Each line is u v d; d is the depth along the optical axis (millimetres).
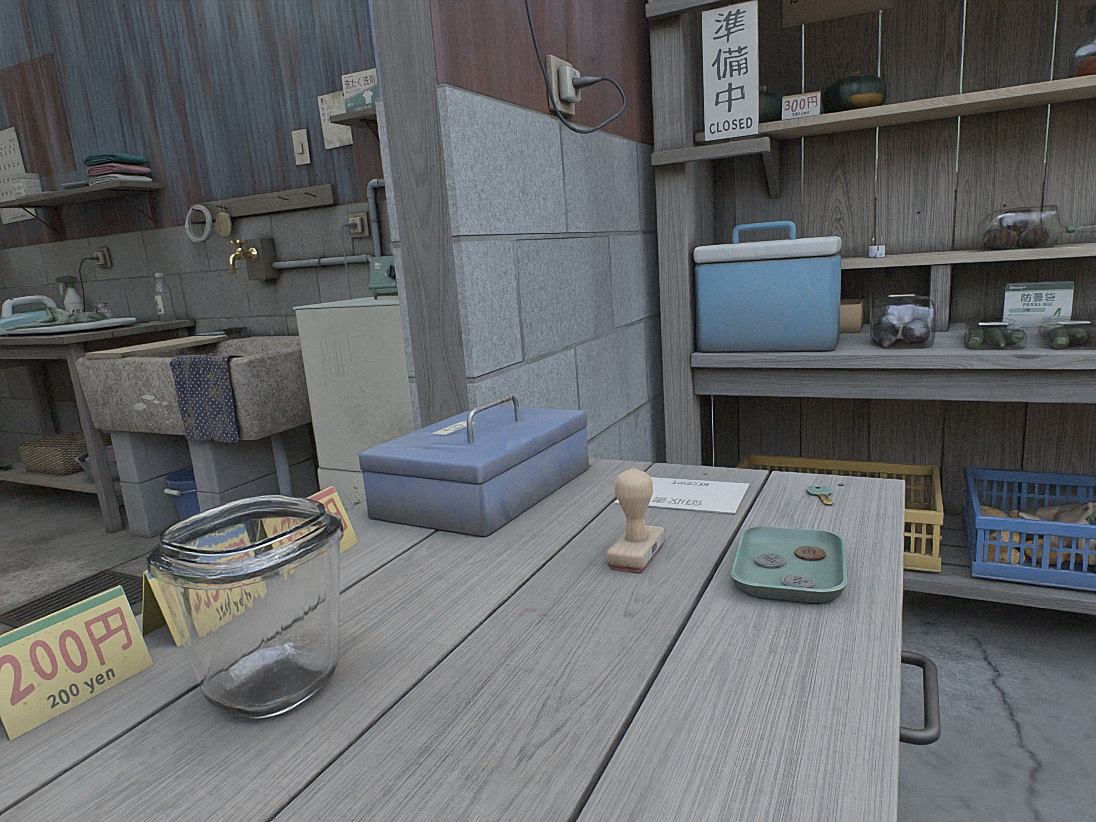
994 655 1614
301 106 2595
